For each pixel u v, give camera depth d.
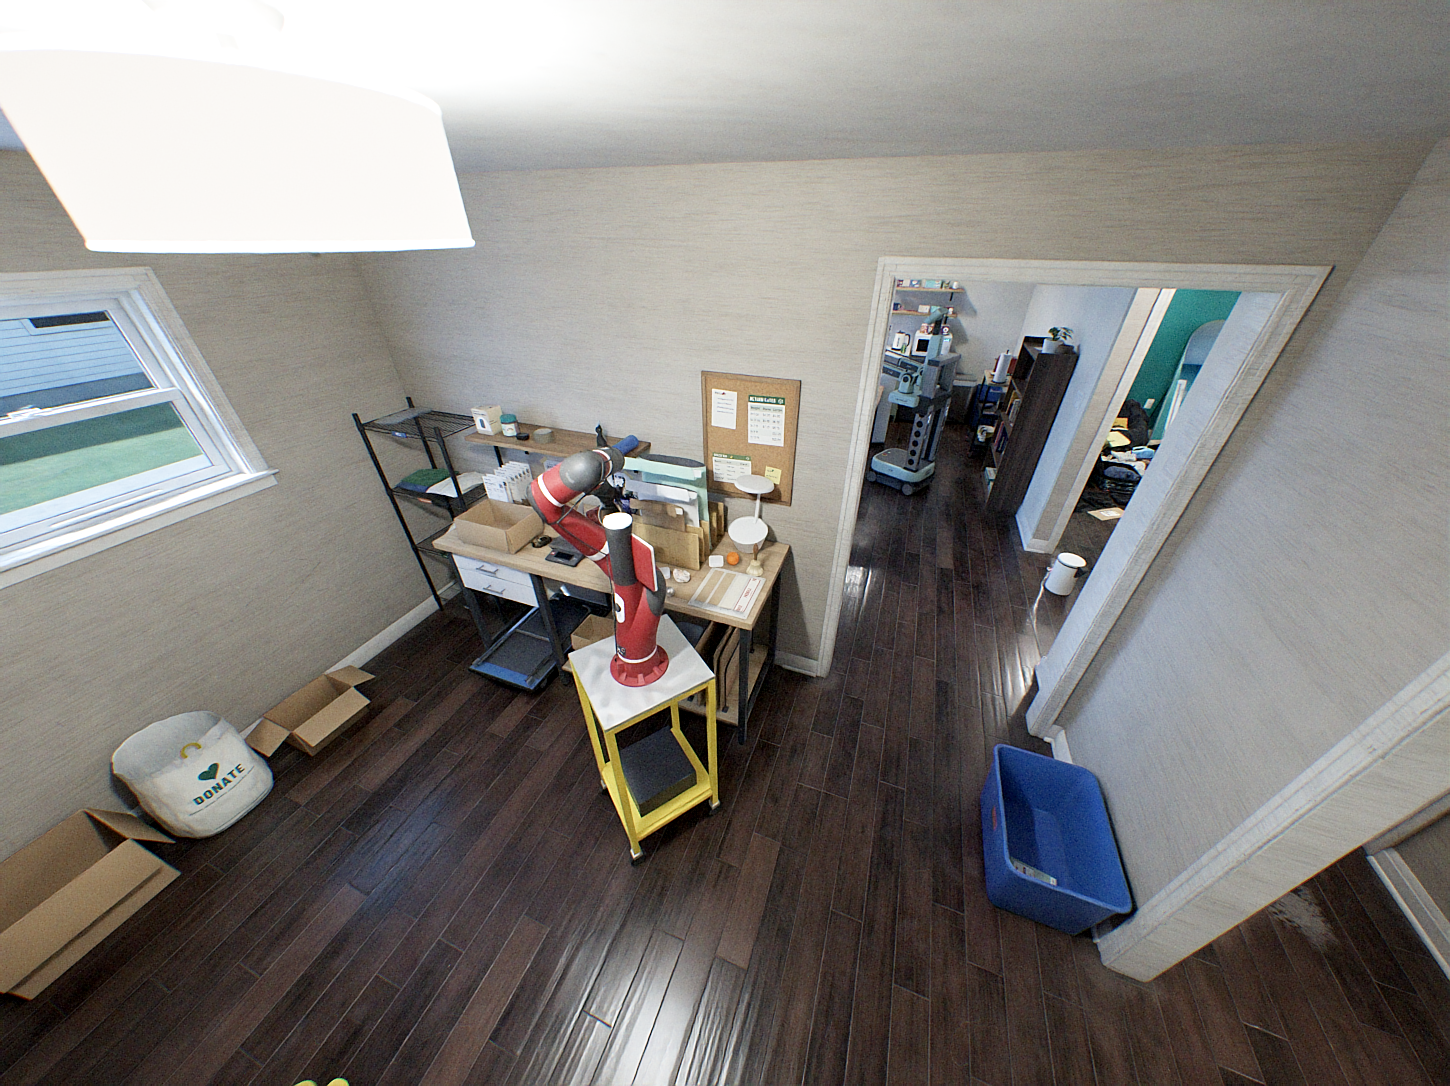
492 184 2.015
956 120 1.012
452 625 3.219
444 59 0.669
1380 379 1.179
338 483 2.605
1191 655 1.638
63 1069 1.515
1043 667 2.842
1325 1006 1.657
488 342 2.448
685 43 0.605
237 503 2.216
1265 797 1.254
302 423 2.394
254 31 0.509
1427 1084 1.507
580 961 1.747
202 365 2.006
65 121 0.407
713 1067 1.528
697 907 1.888
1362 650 1.090
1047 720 2.458
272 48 0.633
